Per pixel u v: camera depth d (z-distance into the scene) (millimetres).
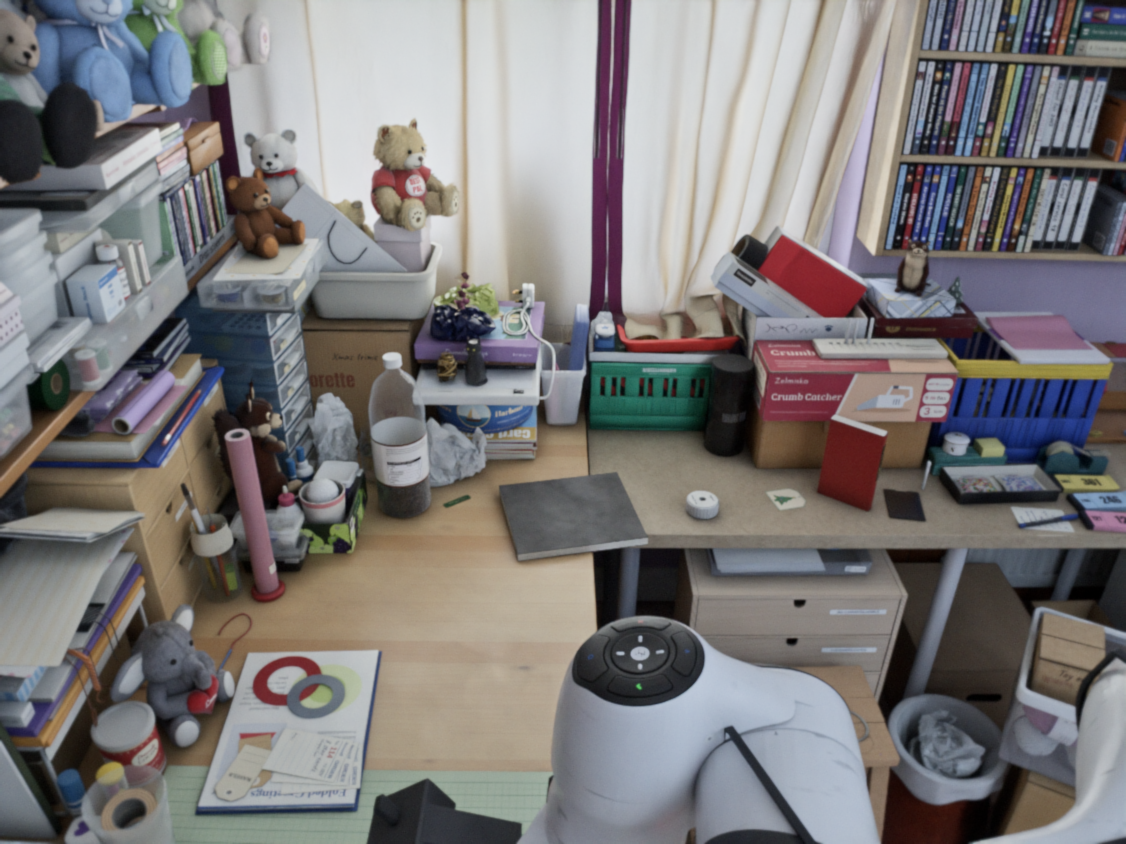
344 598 1547
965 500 1835
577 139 1893
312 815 1171
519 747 1278
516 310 1967
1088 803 429
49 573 1165
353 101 1833
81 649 1160
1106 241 1968
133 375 1410
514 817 1175
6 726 1046
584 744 476
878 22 1760
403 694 1361
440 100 1900
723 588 1749
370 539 1691
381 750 1270
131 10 1436
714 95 1902
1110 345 2047
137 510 1310
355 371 1879
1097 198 2001
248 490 1432
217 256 1724
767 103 1922
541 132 1923
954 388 1883
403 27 1811
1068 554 2416
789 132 1862
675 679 467
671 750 469
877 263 2152
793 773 457
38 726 1054
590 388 2117
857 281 1964
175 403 1433
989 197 1925
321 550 1648
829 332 1932
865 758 1568
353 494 1795
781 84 1902
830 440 1804
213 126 1695
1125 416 2138
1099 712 474
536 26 1819
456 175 1970
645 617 514
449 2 1798
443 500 1803
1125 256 1991
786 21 1770
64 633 1075
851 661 1825
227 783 1201
